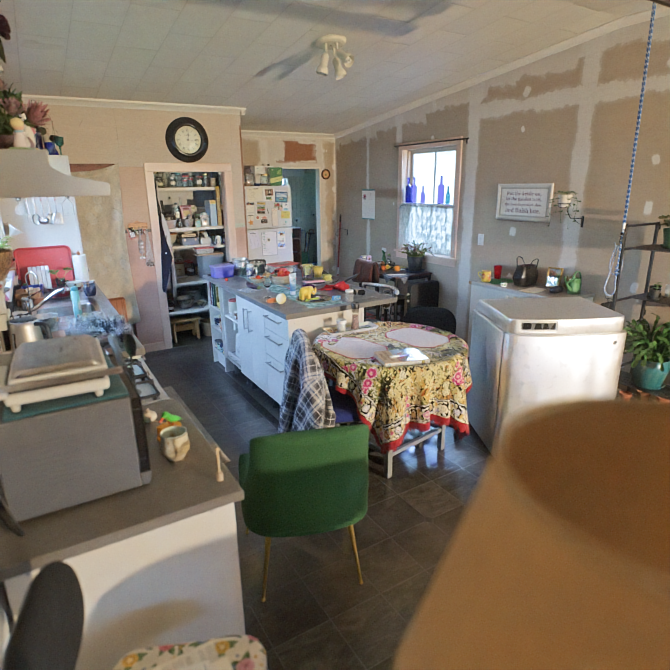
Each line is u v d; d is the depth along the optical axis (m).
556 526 0.284
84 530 1.270
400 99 5.396
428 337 3.283
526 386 2.974
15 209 3.977
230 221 5.533
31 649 0.833
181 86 4.396
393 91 5.064
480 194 4.981
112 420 1.342
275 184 6.215
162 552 1.355
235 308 4.524
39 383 1.238
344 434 1.863
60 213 4.132
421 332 3.396
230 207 5.493
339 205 7.266
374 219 6.578
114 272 5.064
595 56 3.787
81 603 1.079
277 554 2.424
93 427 1.321
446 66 4.388
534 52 4.159
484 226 5.004
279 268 4.501
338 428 1.873
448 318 3.566
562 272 4.237
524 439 0.454
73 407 1.294
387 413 2.750
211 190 6.122
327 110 5.643
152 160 4.980
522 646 0.296
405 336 3.313
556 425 0.463
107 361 1.622
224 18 3.121
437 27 3.511
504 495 0.336
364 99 5.290
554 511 0.540
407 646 0.452
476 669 0.325
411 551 2.430
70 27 3.071
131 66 3.817
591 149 3.936
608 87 3.743
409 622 2.034
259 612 2.094
